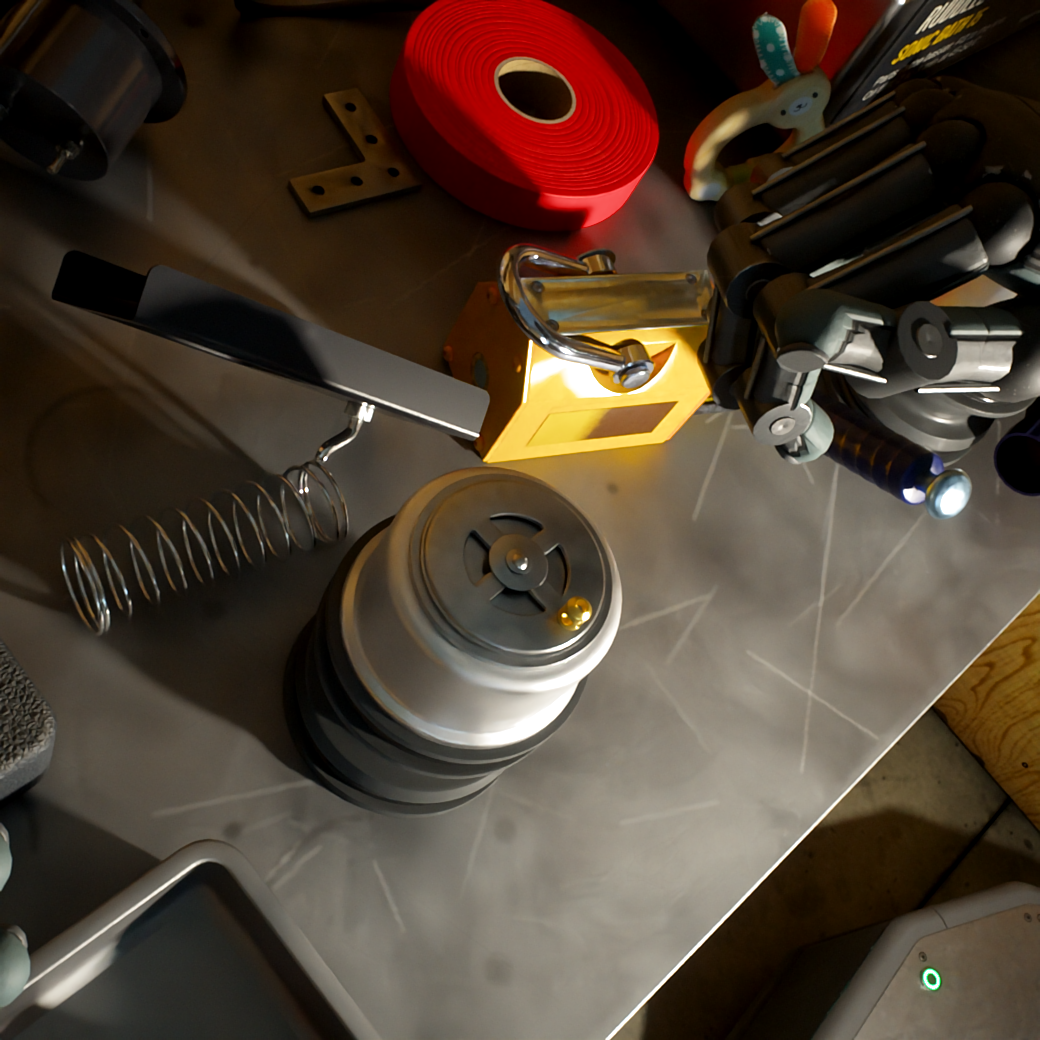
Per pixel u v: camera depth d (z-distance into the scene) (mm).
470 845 460
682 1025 1318
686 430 587
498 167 584
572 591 381
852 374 306
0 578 443
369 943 431
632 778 495
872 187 335
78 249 514
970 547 619
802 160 378
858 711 549
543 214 600
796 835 510
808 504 594
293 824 440
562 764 487
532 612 376
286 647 469
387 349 547
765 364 344
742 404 358
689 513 566
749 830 504
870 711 552
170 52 497
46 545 454
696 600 545
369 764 434
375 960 429
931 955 1162
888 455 471
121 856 415
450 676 366
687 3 682
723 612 548
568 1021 443
